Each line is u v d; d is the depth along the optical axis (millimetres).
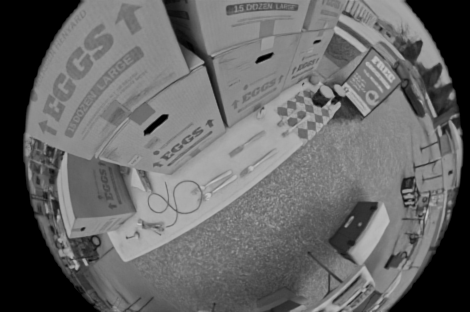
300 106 605
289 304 621
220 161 536
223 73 279
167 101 228
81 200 166
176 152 412
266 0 135
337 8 190
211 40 184
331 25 298
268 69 373
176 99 242
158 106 220
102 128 143
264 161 535
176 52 147
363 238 614
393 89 736
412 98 1494
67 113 55
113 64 86
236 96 401
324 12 205
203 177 517
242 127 578
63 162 144
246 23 181
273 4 149
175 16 173
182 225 455
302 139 555
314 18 224
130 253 371
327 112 601
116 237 390
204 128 421
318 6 172
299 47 358
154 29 90
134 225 434
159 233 411
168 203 481
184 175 518
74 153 101
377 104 1078
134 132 215
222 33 181
